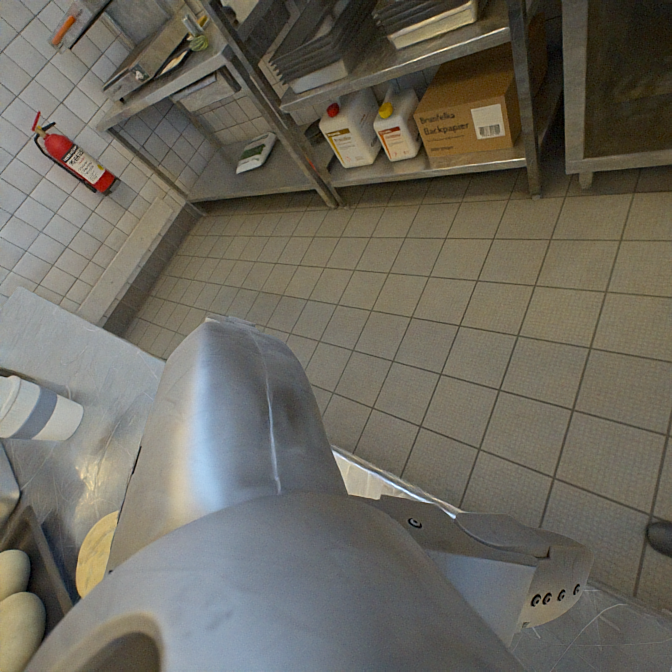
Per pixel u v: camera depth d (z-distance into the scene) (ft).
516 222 4.469
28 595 1.356
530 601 0.304
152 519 0.171
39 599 1.370
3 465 2.035
